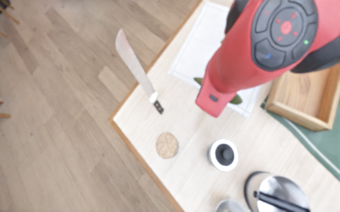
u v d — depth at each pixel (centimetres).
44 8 208.0
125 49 21.9
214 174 41.3
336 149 37.1
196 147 44.2
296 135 39.6
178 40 55.8
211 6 56.8
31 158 145.3
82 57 167.5
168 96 50.5
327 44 17.4
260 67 14.9
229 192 39.4
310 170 37.1
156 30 155.7
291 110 36.8
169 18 156.4
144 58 149.2
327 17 16.5
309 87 41.1
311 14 13.1
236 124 43.6
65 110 152.4
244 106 44.4
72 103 152.9
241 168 40.3
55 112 154.4
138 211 112.4
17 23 208.6
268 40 13.7
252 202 33.5
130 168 122.4
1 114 158.2
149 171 45.2
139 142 48.3
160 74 53.5
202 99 28.7
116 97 143.8
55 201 128.3
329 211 34.3
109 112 140.9
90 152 133.8
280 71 14.6
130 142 49.0
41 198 131.7
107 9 180.3
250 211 37.4
